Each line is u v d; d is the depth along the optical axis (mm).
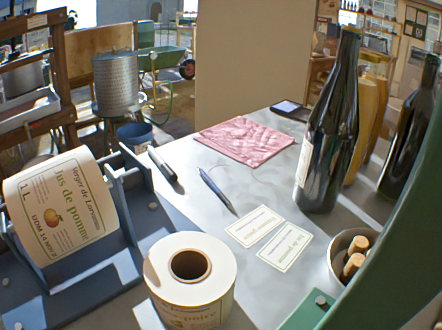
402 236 99
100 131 2431
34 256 181
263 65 1339
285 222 410
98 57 1686
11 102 1341
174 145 598
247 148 595
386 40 4099
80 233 217
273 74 1356
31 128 1146
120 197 280
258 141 627
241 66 1361
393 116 811
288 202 452
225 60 1356
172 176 470
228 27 1254
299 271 329
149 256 242
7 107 1327
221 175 509
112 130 2266
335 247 341
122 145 463
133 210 392
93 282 271
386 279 111
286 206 443
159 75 4358
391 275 108
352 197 470
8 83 1429
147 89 3632
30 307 211
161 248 252
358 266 278
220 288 218
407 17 3709
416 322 236
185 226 374
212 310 216
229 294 228
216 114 1536
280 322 263
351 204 453
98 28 1826
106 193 233
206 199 447
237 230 390
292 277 320
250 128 686
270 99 1435
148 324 248
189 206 429
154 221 377
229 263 244
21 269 254
